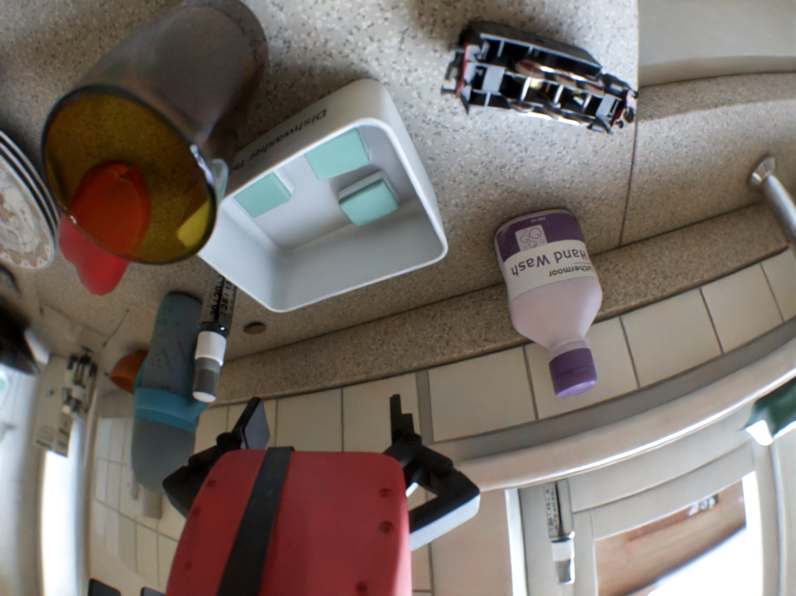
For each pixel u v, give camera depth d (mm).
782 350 170
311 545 101
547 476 243
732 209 250
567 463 237
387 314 383
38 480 854
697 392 208
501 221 272
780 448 231
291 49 149
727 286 238
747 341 209
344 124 141
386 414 345
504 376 312
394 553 103
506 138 206
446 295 359
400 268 233
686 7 188
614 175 229
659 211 261
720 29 161
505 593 230
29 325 349
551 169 227
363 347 380
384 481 138
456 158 219
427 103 184
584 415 272
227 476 133
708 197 240
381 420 344
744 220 240
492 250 302
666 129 187
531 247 248
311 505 120
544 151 214
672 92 182
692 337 242
